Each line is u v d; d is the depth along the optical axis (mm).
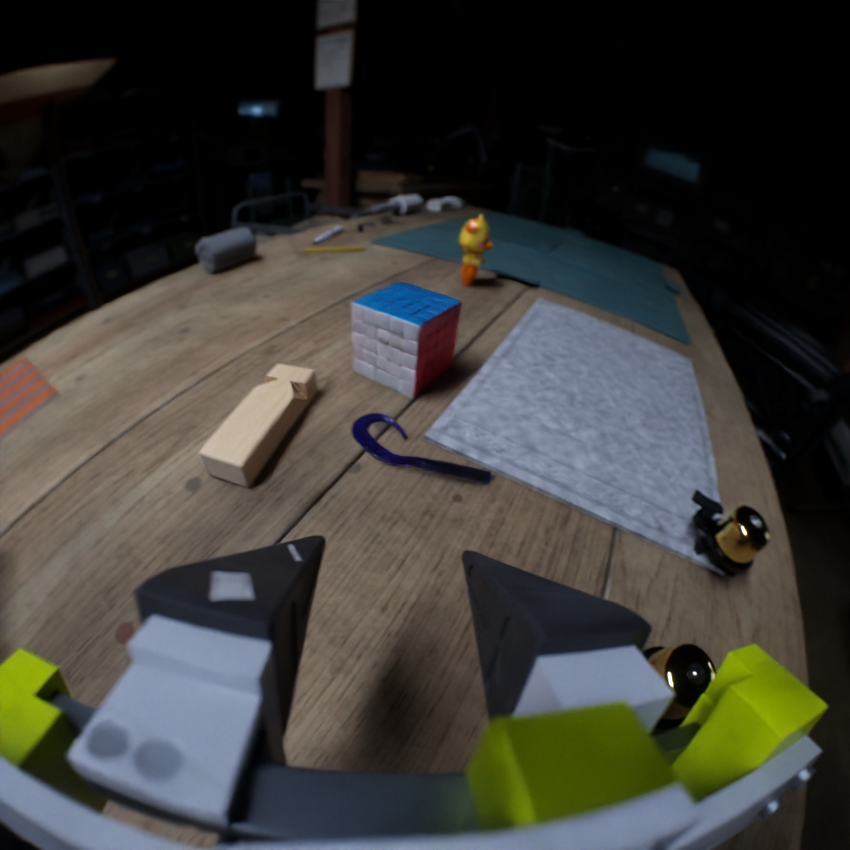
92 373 264
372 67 2980
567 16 1337
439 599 162
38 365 268
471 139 4111
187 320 346
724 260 3395
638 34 1223
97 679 103
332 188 1440
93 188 1676
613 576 175
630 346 387
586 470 229
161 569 151
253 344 314
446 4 1197
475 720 122
